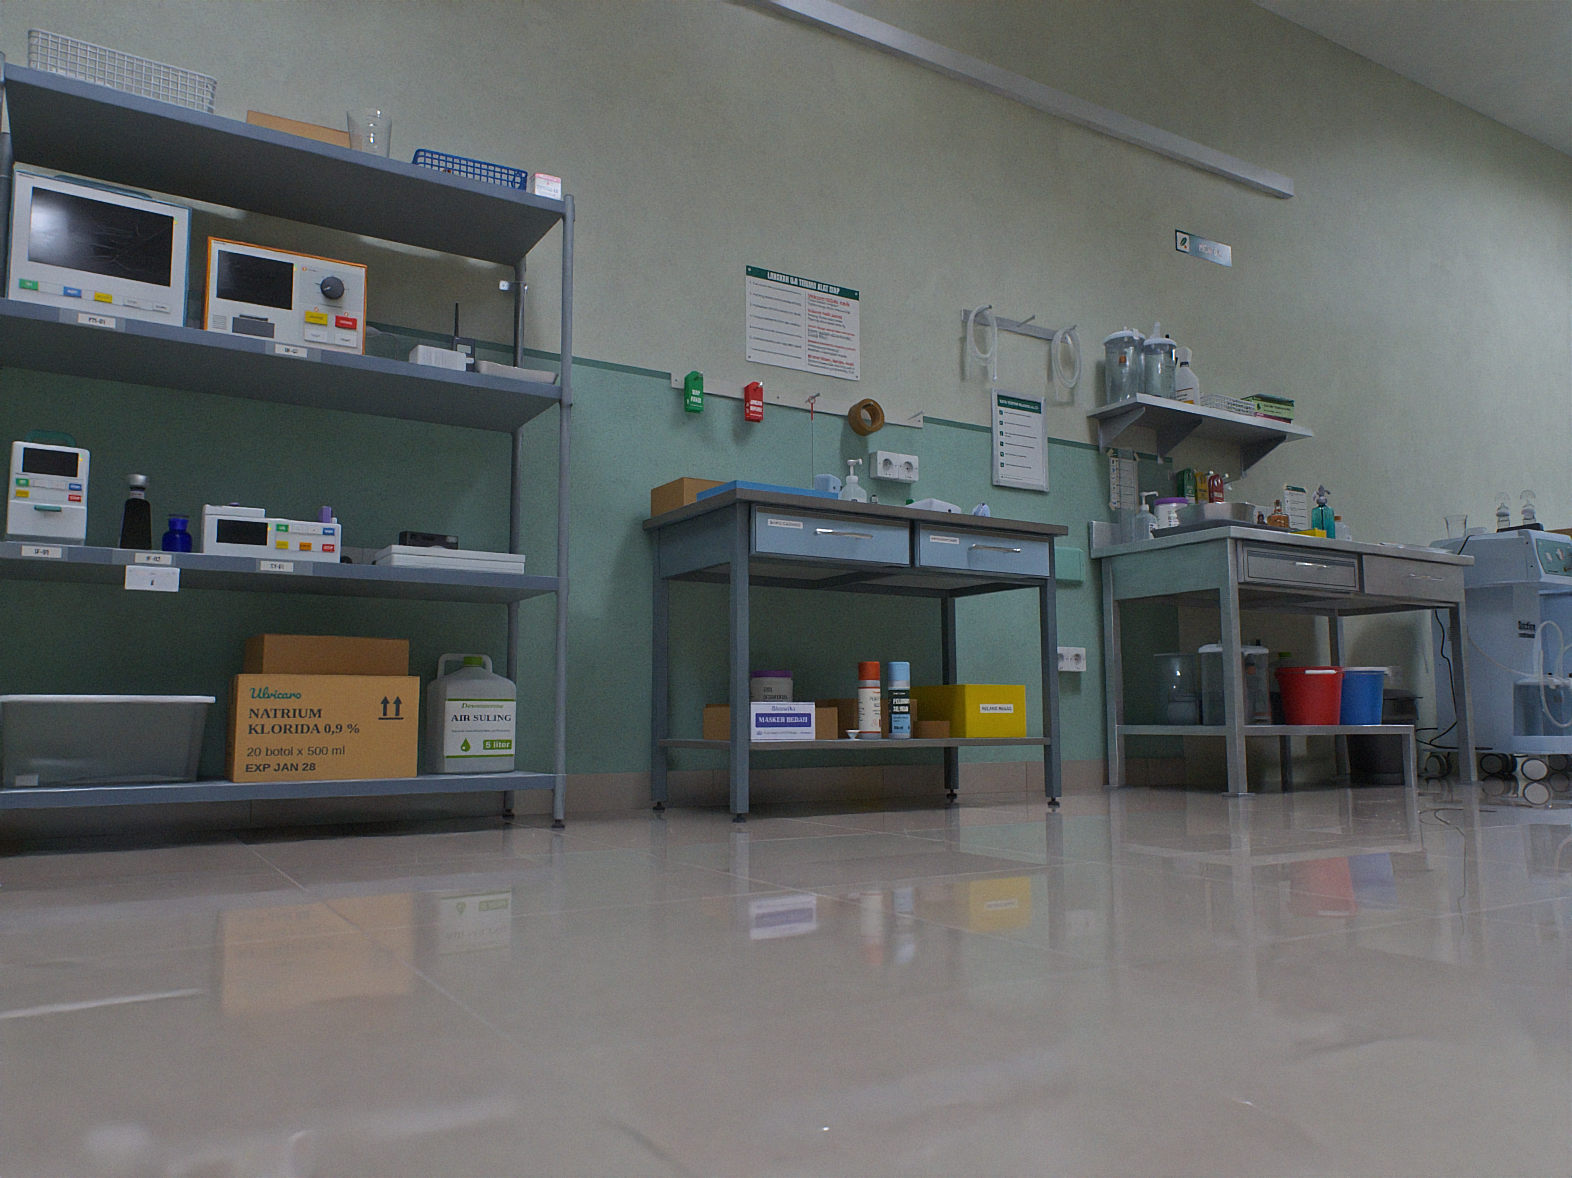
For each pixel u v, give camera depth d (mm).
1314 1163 639
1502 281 5834
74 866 1958
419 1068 813
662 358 3306
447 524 2939
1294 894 1606
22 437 2483
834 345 3626
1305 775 4661
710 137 3460
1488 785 4215
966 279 3948
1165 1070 804
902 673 3048
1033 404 4052
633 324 3268
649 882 1727
